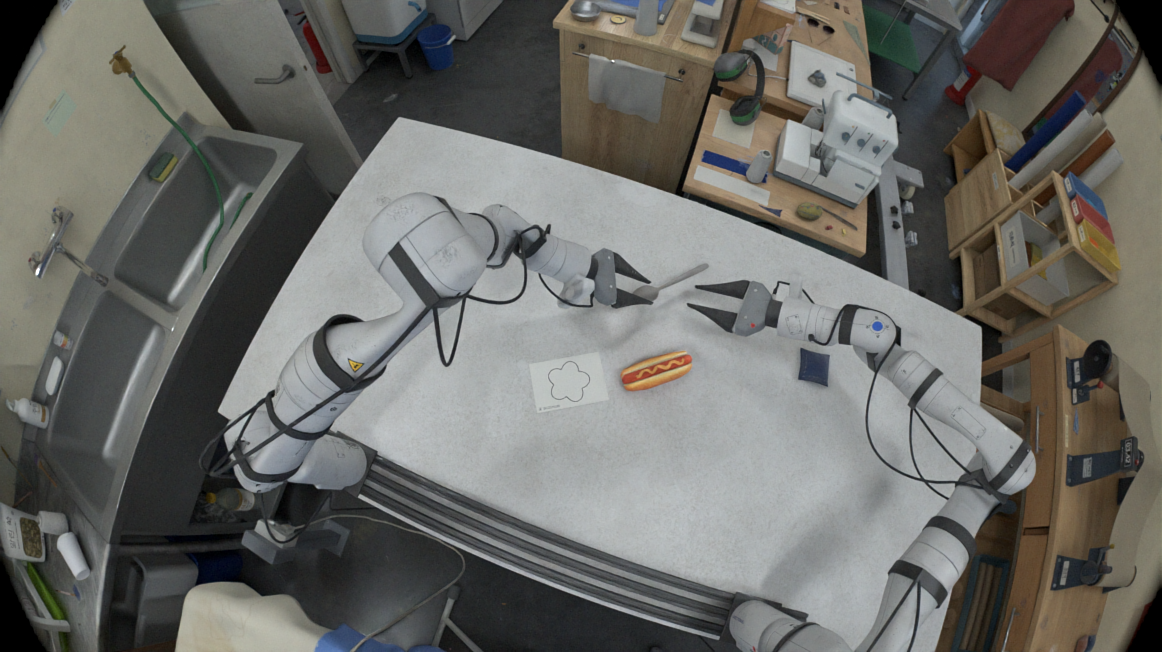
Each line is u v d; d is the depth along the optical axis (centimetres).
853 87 136.6
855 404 91.8
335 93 237.4
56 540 63.9
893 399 92.3
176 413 89.0
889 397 92.5
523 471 85.5
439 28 231.2
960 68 284.3
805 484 85.7
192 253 121.4
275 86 119.4
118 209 93.4
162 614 97.3
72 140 68.4
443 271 38.2
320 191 121.0
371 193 106.6
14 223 54.9
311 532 141.3
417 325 41.4
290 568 150.2
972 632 125.5
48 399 77.3
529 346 94.1
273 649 67.8
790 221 123.7
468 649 144.7
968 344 97.8
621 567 78.0
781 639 55.0
